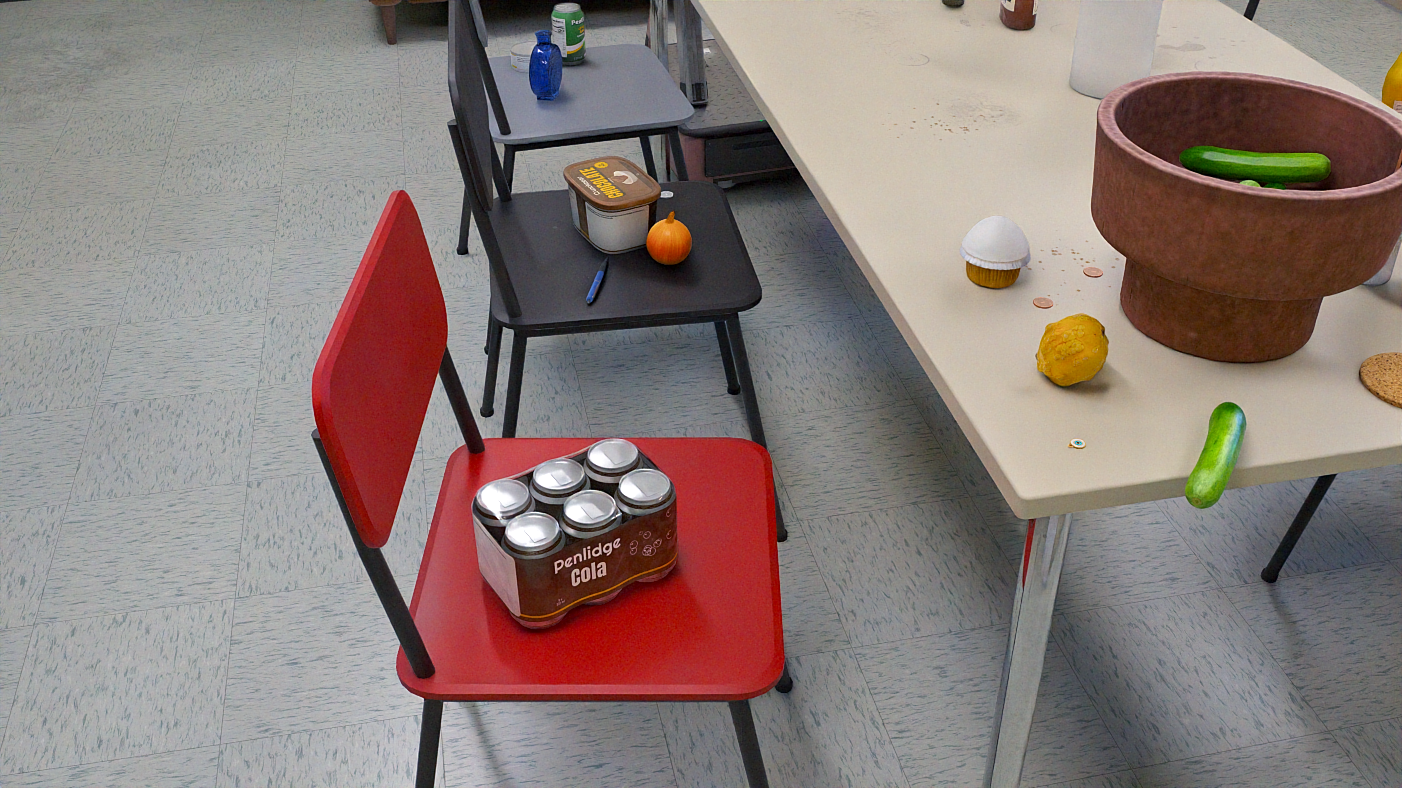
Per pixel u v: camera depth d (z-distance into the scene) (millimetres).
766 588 1477
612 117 2559
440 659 1389
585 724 1906
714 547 1534
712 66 3492
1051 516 1233
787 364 2675
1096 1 1812
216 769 1836
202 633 2055
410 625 1333
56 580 2153
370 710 1927
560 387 2610
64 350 2726
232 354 2711
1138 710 1922
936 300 1415
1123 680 1971
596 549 1399
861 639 2044
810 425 2504
